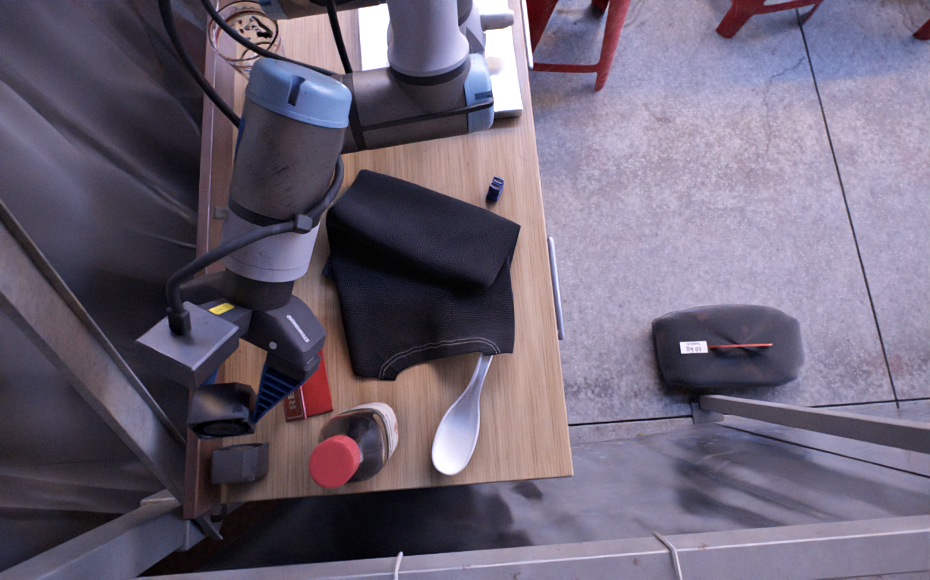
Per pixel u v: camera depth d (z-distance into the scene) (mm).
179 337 288
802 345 1317
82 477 1308
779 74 1582
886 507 623
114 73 1002
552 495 804
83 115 907
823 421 895
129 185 1026
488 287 545
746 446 1024
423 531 661
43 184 806
